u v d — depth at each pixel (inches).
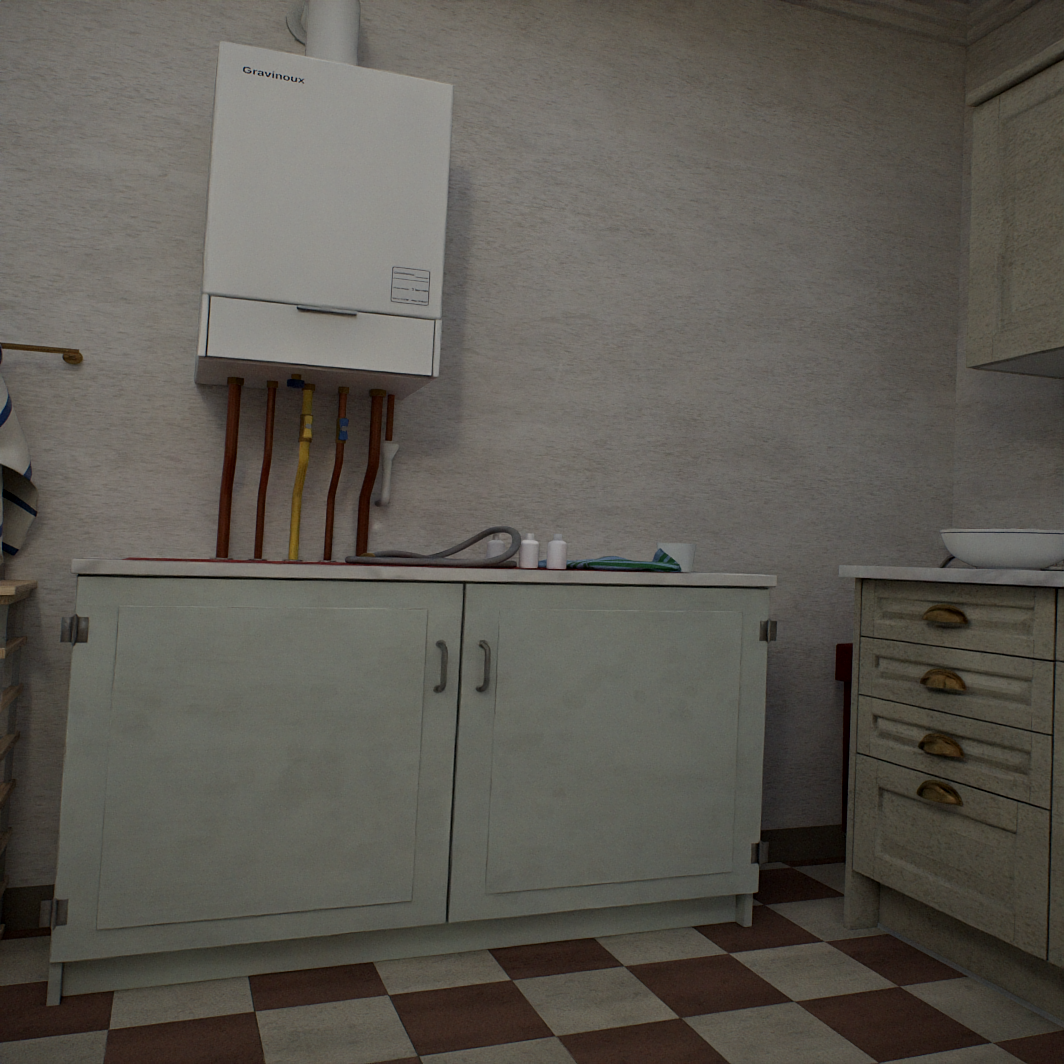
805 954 69.80
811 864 90.77
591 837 69.67
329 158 67.39
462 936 68.51
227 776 61.60
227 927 61.49
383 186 68.59
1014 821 60.95
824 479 94.14
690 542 89.12
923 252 98.88
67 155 72.73
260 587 62.75
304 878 62.99
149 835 59.99
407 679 65.59
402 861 65.12
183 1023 57.14
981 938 66.05
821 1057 55.27
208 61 76.29
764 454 91.99
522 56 85.04
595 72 87.32
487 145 83.73
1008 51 96.13
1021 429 91.71
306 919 63.11
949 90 100.59
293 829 62.85
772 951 70.17
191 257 75.44
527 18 85.29
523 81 85.00
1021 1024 59.98
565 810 69.07
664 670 71.96
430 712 66.21
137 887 59.68
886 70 98.00
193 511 74.96
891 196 97.76
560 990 62.88
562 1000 61.47
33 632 71.06
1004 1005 62.53
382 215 68.50
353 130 68.00
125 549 73.28
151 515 73.95
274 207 66.06
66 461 72.11
